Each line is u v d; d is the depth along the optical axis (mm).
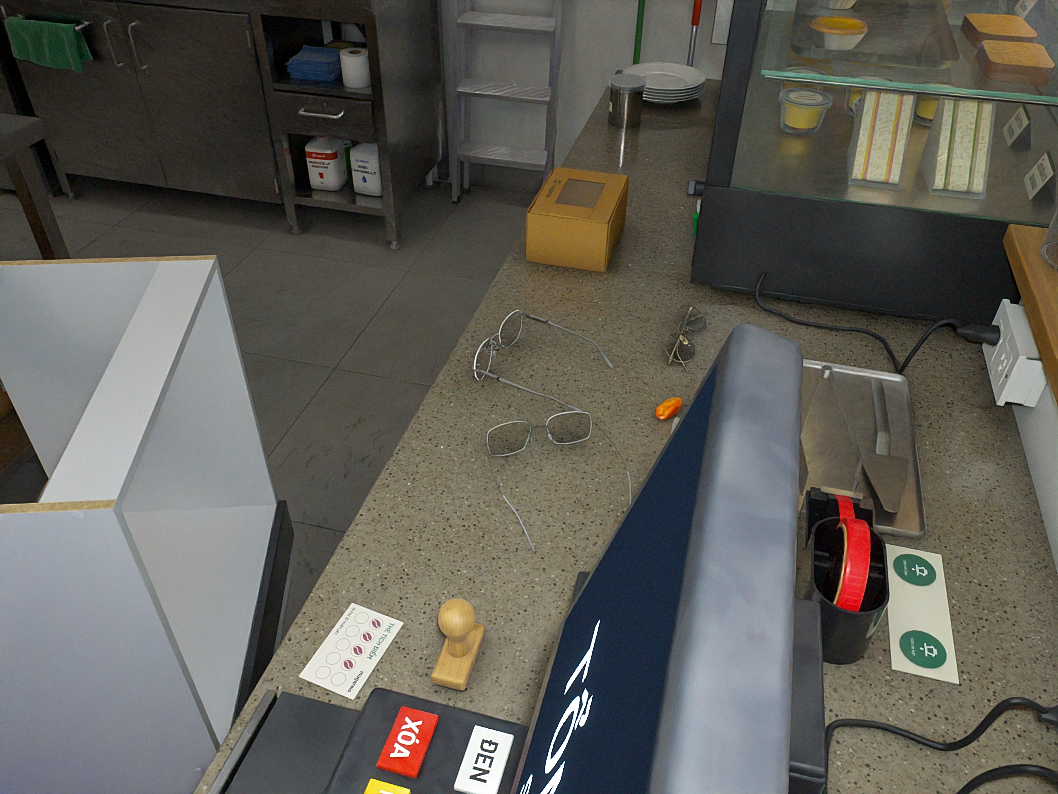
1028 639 769
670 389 1046
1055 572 829
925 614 787
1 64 3053
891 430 986
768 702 194
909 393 1026
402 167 3074
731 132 1066
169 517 1792
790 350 302
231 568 1688
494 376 1014
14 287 1448
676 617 222
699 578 219
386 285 2935
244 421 1673
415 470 930
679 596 228
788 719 195
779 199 1102
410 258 3081
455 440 969
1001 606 797
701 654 199
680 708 190
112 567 1058
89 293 1467
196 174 3136
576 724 292
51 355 1541
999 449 967
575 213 1227
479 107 3342
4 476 1873
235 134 2985
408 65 2965
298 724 589
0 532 1005
